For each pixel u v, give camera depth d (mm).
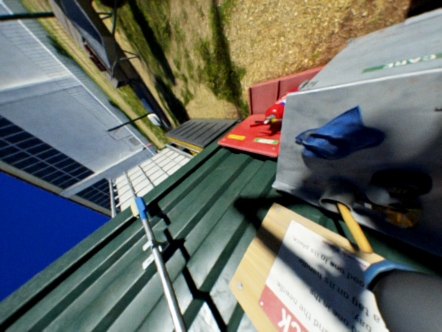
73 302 597
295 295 336
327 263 361
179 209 802
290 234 431
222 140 1101
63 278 692
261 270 388
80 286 611
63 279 694
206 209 716
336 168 383
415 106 229
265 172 758
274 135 887
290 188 567
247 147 879
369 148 303
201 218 695
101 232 804
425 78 207
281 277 364
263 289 358
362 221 413
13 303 638
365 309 298
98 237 780
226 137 1123
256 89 1147
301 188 544
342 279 335
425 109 225
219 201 747
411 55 294
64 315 571
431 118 228
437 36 327
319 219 494
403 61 283
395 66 278
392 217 328
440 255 331
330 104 292
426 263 361
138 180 1489
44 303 596
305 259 377
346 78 317
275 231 452
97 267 640
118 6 1633
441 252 333
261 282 370
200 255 523
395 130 261
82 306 573
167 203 823
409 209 311
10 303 643
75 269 714
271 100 1121
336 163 373
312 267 362
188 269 501
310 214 514
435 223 330
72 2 1680
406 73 216
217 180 838
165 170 1478
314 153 365
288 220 466
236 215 602
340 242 387
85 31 1966
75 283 616
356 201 382
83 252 730
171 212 805
